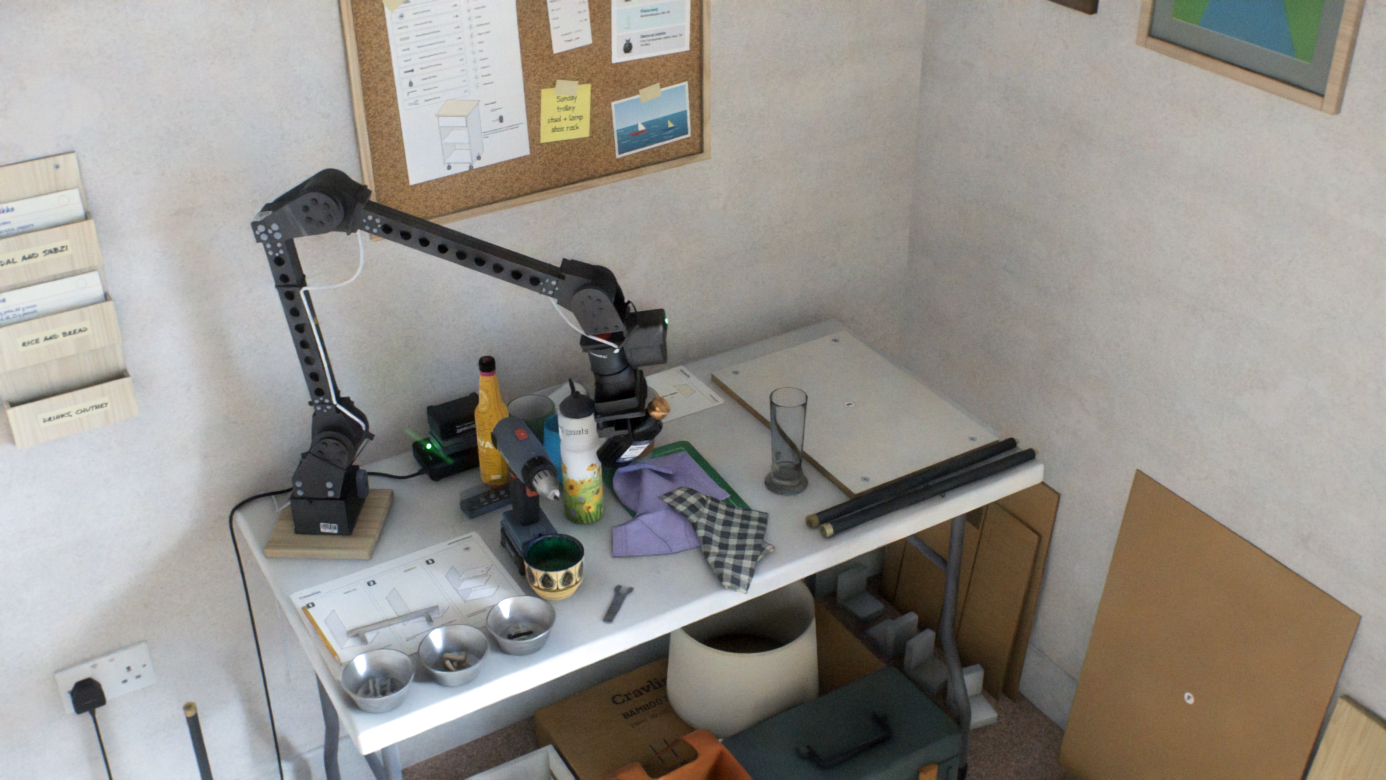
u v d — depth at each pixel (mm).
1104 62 2315
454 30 2206
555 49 2307
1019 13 2455
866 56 2645
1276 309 2146
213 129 2093
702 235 2632
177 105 2052
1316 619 2226
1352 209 1987
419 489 2370
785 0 2501
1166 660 2506
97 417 2155
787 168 2665
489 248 2016
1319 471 2156
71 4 1924
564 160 2406
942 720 2628
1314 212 2043
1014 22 2471
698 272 2665
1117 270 2413
